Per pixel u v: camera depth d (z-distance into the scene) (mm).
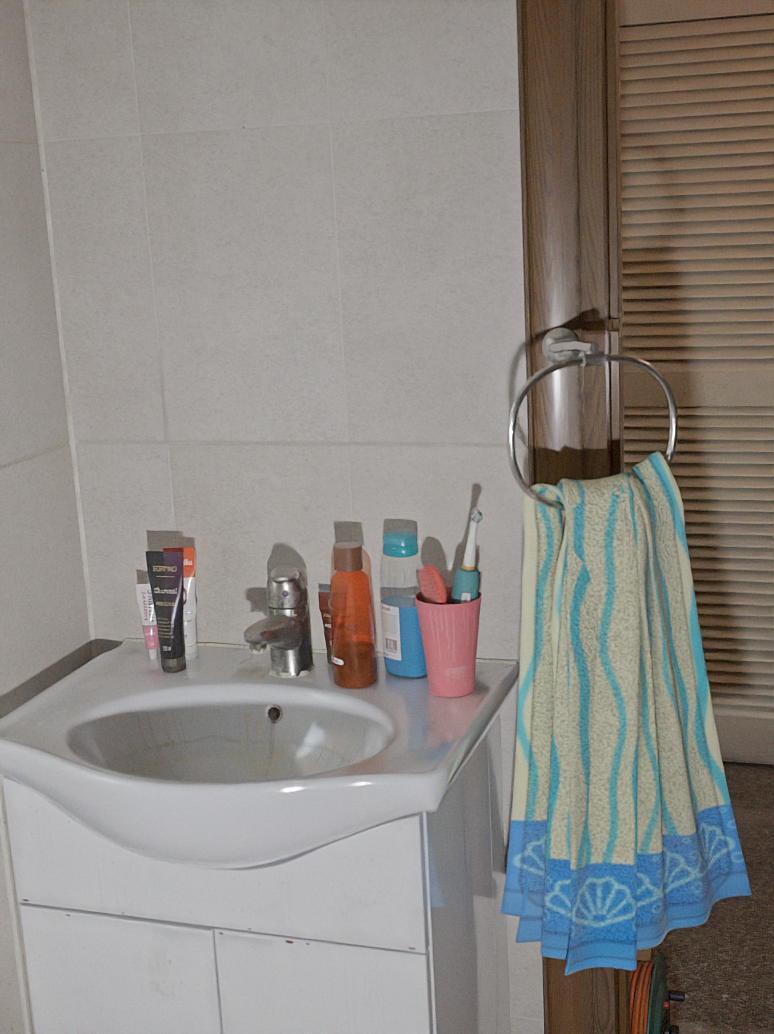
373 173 1793
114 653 2014
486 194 1754
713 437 3520
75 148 1913
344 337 1858
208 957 1689
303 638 1878
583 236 1729
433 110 1750
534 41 1675
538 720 1702
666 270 3458
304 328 1873
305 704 1834
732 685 3670
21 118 1883
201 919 1682
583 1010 1976
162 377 1955
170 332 1935
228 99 1829
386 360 1848
